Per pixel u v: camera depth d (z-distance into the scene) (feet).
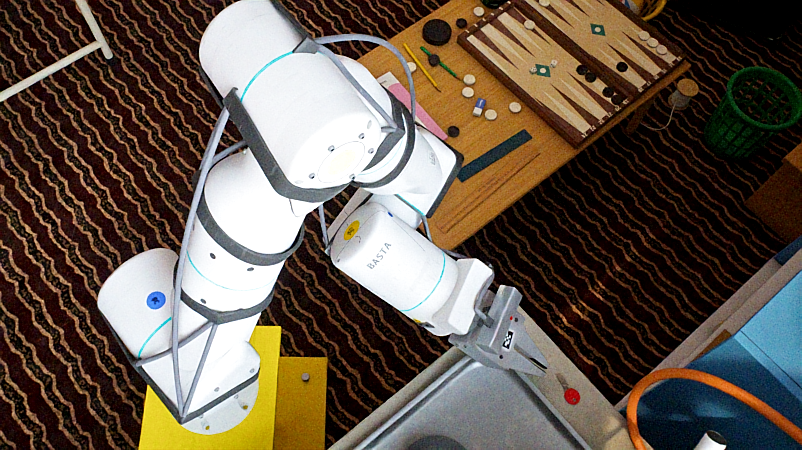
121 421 5.543
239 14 2.214
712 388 3.816
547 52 5.968
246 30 2.184
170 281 3.000
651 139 6.854
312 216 6.364
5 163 6.470
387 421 3.561
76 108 6.751
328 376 5.757
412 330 5.949
